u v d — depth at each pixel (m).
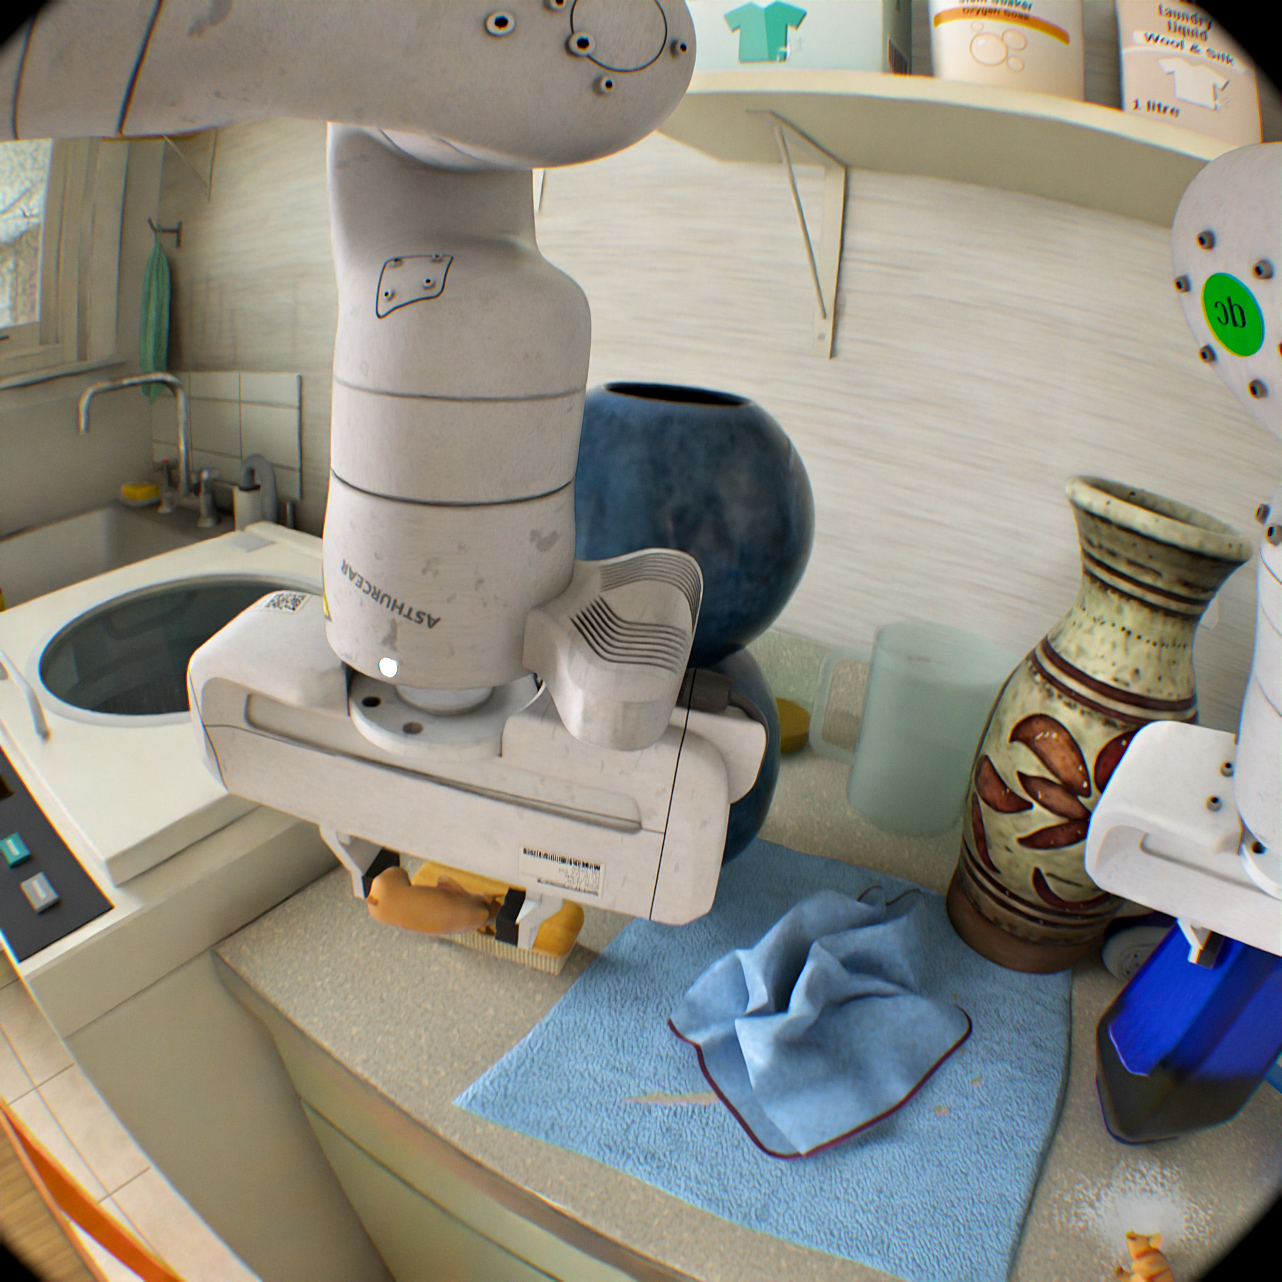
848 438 0.697
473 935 0.447
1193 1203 0.243
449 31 0.114
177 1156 0.442
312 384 1.072
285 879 0.510
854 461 0.702
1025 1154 0.307
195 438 1.295
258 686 0.235
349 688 0.245
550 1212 0.292
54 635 0.665
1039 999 0.414
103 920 0.383
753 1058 0.369
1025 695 0.416
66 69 0.082
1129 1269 0.219
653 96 0.141
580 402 0.200
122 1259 0.532
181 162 1.117
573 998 0.422
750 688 0.465
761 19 0.434
